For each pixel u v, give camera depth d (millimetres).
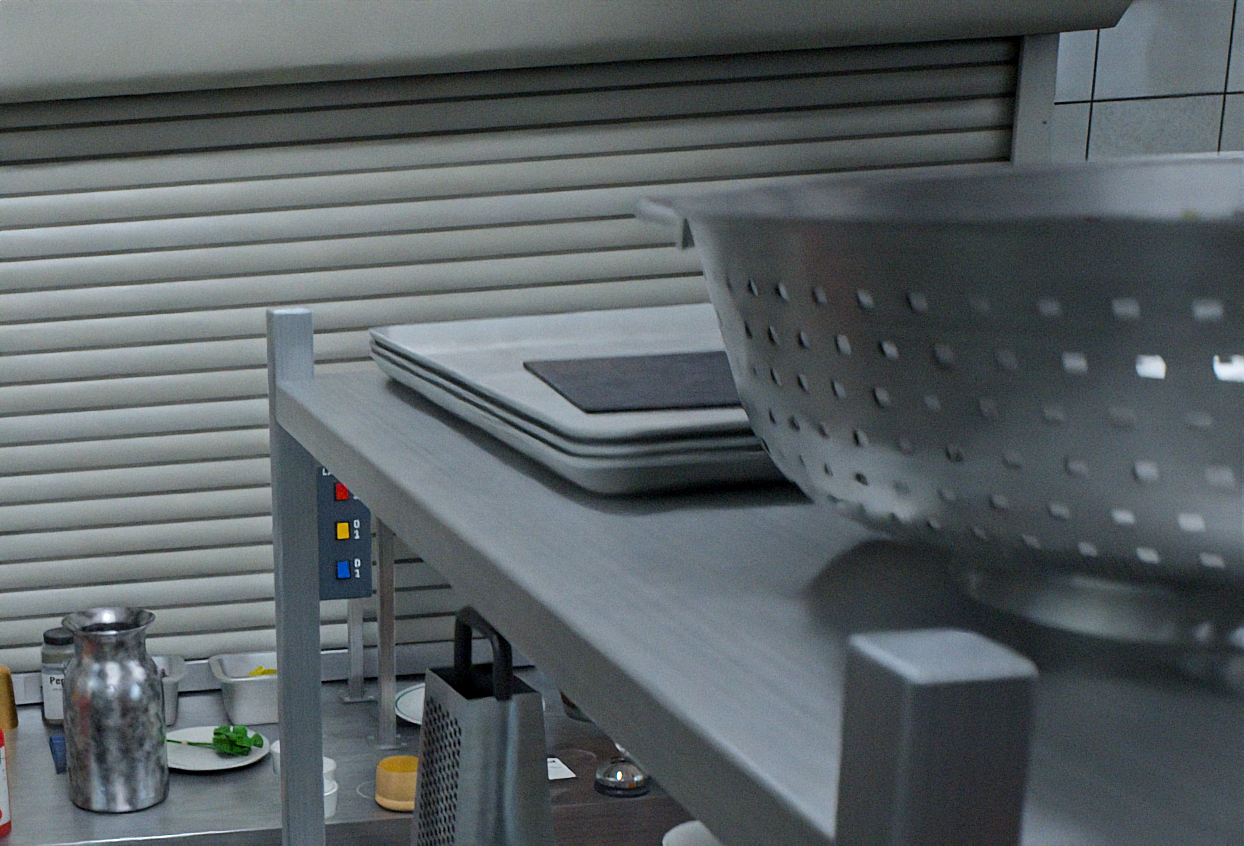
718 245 560
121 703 2636
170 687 3042
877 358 500
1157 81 3043
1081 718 472
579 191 3017
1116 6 2799
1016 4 2784
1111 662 515
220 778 2813
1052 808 415
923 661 373
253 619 3212
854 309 499
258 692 3021
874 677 380
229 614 3207
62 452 3105
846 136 3011
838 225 484
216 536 3162
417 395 1107
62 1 2717
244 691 3019
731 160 3009
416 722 2948
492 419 888
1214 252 415
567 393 951
